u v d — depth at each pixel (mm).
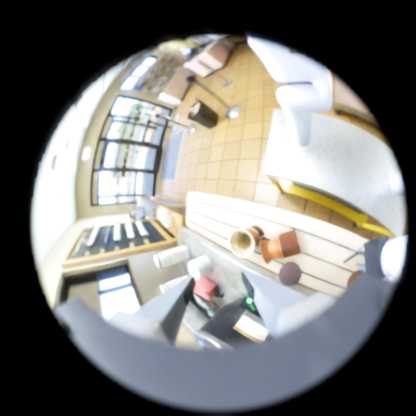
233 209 500
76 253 288
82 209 1442
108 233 643
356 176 180
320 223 267
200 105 1026
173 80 1336
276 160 433
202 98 1568
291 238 279
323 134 235
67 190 705
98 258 374
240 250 370
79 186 1189
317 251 277
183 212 1710
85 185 1358
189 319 525
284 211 352
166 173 2852
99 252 430
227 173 1464
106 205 2111
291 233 289
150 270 958
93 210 1772
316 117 218
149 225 1084
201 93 1565
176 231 984
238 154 1300
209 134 1586
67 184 660
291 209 986
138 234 827
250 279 69
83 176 1212
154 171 3141
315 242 283
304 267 310
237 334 207
